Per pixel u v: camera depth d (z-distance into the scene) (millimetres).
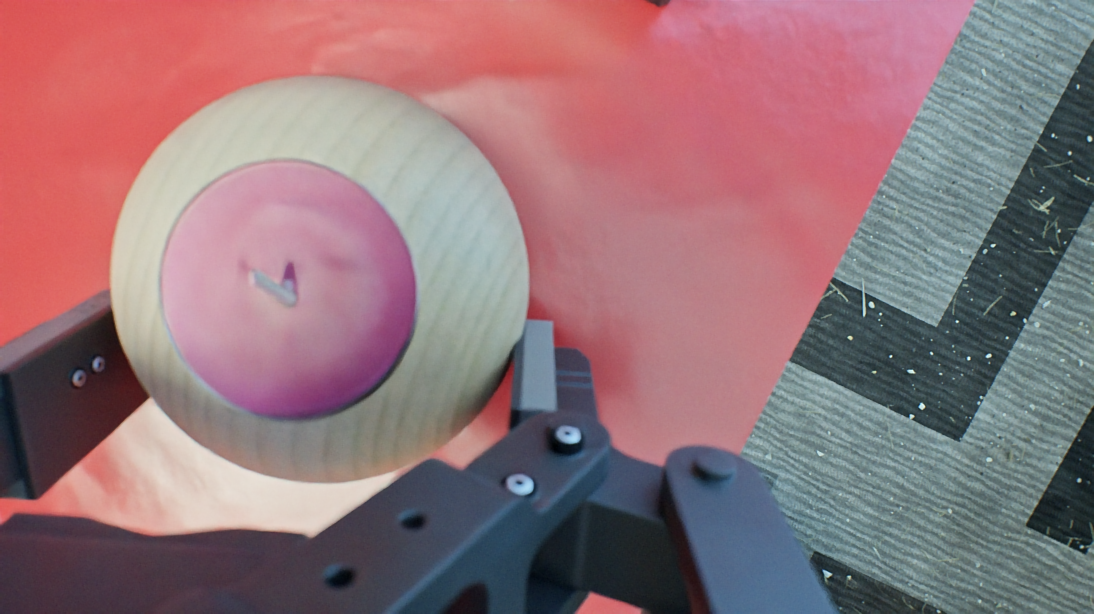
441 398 109
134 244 105
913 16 140
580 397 110
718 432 148
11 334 148
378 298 103
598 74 142
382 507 66
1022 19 841
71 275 147
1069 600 906
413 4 141
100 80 143
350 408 105
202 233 103
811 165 143
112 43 142
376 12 141
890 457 892
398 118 108
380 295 103
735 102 142
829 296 874
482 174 113
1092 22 839
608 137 143
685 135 142
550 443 87
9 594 61
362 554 60
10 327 148
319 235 103
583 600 94
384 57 142
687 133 142
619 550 86
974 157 856
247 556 67
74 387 111
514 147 143
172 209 103
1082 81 847
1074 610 907
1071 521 896
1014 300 872
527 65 142
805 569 69
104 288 147
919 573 906
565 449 85
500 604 71
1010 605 908
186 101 143
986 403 884
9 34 142
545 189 144
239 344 104
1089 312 872
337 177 102
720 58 141
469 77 142
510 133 143
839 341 879
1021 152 855
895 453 891
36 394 103
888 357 880
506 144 143
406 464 118
